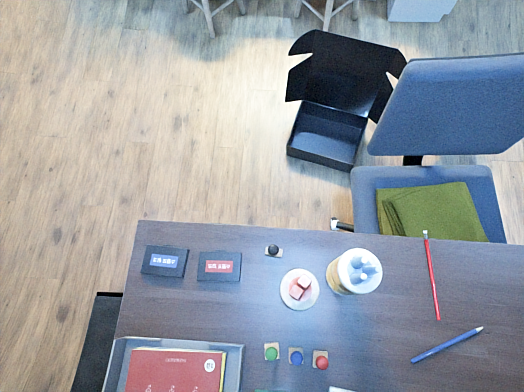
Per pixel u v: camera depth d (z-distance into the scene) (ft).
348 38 4.272
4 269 5.022
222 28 6.193
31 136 5.635
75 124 5.686
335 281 2.242
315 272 2.534
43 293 4.907
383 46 4.217
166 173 5.397
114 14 6.327
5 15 6.306
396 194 3.548
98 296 4.350
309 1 6.322
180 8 6.342
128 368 2.368
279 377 2.339
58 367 4.631
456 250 2.561
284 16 6.239
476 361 2.348
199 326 2.445
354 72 4.640
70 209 5.259
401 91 2.515
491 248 2.560
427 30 6.068
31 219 5.227
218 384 2.231
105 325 4.240
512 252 2.550
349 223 5.092
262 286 2.513
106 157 5.500
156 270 2.509
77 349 4.682
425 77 2.362
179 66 5.978
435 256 2.551
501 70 2.339
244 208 5.197
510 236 4.989
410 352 2.368
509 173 5.266
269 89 5.806
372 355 2.366
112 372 2.248
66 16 6.320
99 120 5.699
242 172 5.373
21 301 4.886
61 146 5.573
